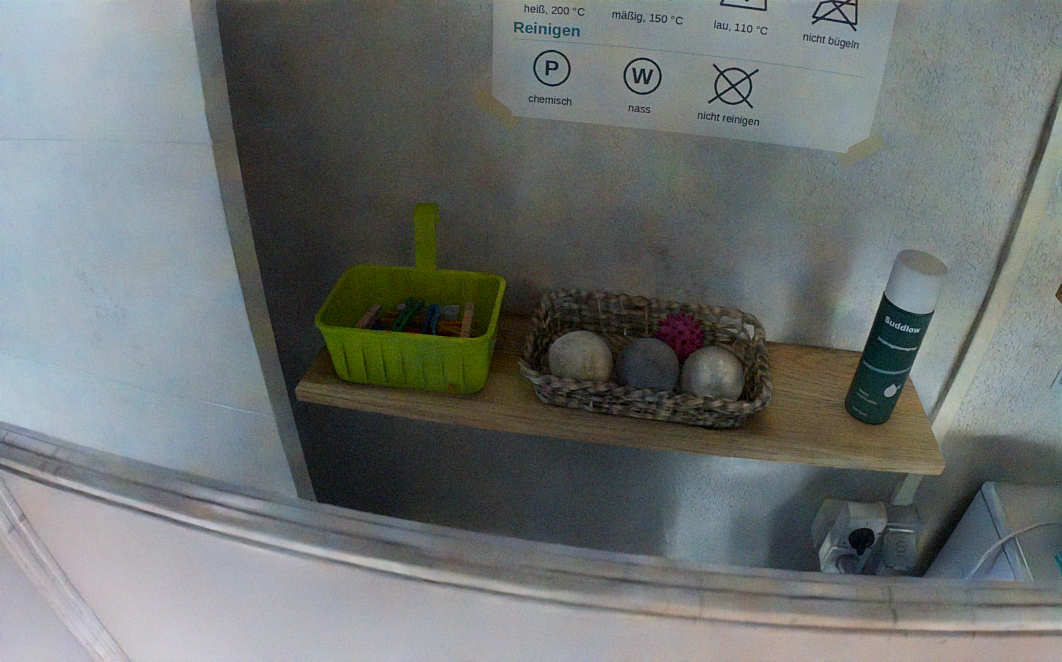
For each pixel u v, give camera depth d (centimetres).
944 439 90.8
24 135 63.3
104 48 55.7
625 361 71.7
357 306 82.5
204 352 75.6
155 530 35.8
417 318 78.5
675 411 73.4
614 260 82.9
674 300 84.8
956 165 69.0
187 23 53.2
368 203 83.4
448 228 83.8
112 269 71.3
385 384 75.2
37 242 71.6
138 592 41.7
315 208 84.9
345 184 82.3
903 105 66.6
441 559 30.0
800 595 28.2
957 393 84.4
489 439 103.2
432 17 69.4
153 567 38.7
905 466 68.1
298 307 94.4
